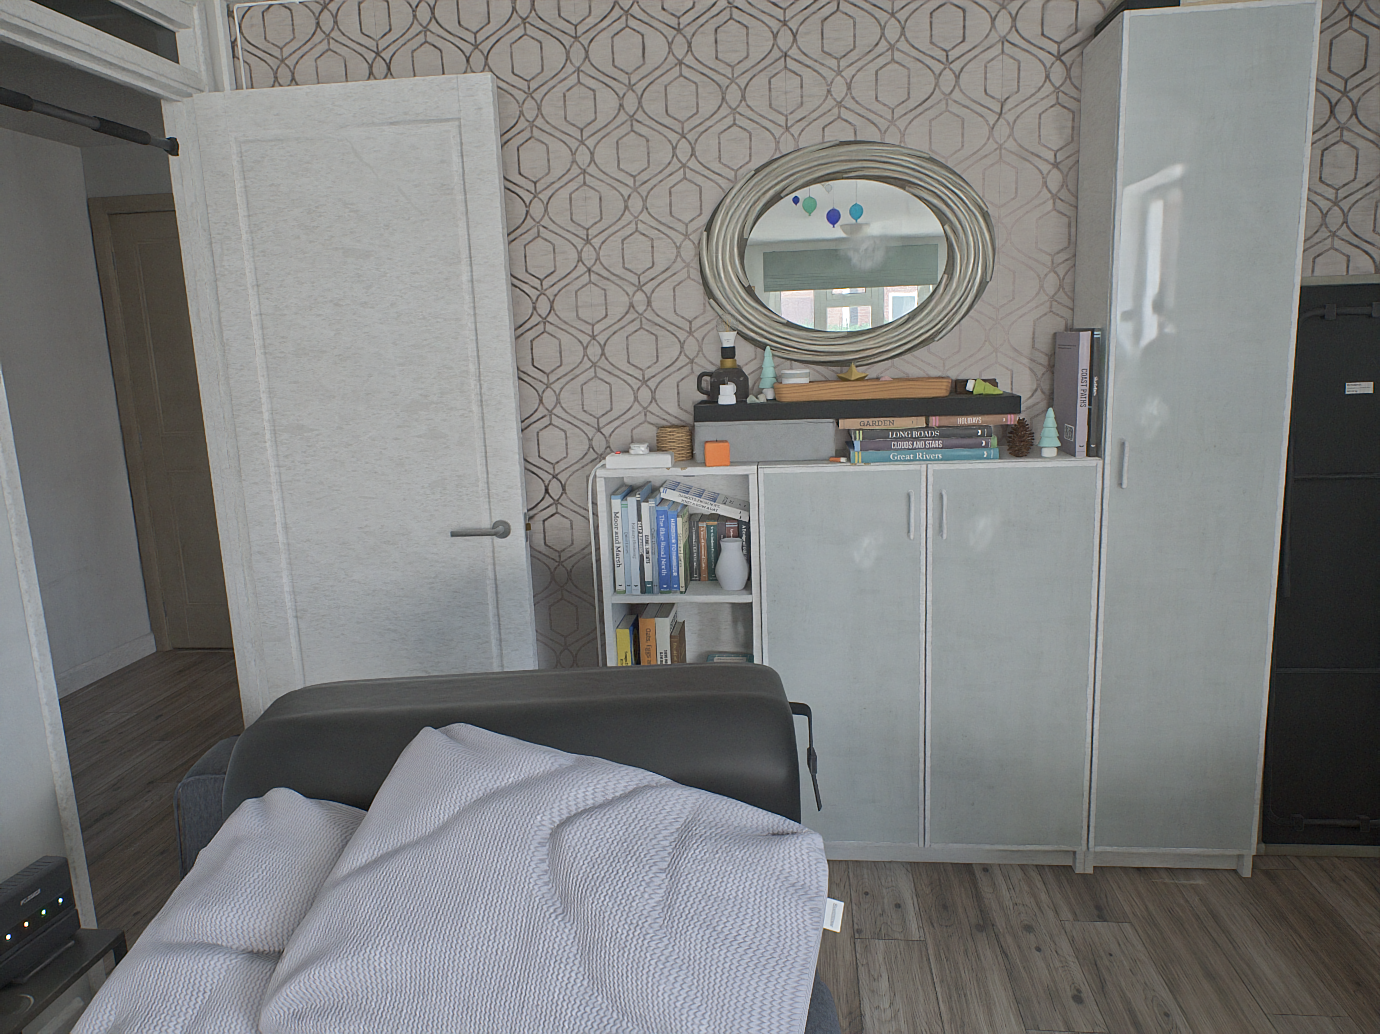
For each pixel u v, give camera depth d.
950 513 2.298
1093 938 2.193
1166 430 2.208
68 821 1.946
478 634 2.592
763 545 2.361
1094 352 2.222
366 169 2.388
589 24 2.463
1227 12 2.034
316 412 2.523
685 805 1.112
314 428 2.532
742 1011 0.930
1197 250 2.129
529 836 1.019
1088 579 2.292
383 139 2.370
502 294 2.409
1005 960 2.129
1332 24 2.282
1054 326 2.480
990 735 2.392
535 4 2.468
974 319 2.498
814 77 2.429
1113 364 2.192
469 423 2.483
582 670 1.510
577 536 2.727
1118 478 2.240
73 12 2.567
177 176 2.489
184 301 4.300
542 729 1.299
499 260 2.394
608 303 2.593
